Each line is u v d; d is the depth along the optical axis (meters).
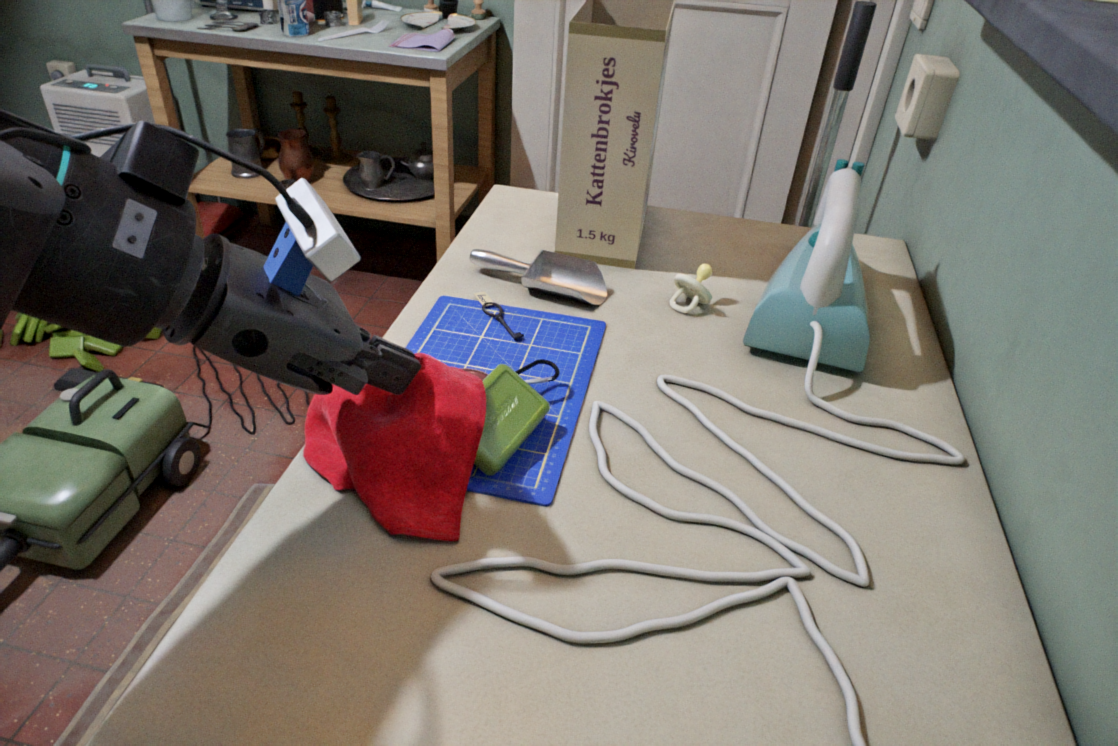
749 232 0.986
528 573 0.531
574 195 0.853
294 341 0.483
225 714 0.440
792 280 0.730
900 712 0.462
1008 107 0.731
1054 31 0.444
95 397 1.665
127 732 0.429
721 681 0.472
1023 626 0.516
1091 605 0.465
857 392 0.719
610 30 0.746
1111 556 0.454
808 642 0.498
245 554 0.533
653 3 0.878
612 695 0.461
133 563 1.576
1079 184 0.569
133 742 0.425
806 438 0.662
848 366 0.728
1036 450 0.564
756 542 0.564
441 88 1.952
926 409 0.703
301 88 2.563
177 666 0.463
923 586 0.539
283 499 0.576
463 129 2.520
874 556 0.559
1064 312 0.558
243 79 2.513
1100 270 0.520
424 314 0.792
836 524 0.573
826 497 0.605
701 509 0.588
